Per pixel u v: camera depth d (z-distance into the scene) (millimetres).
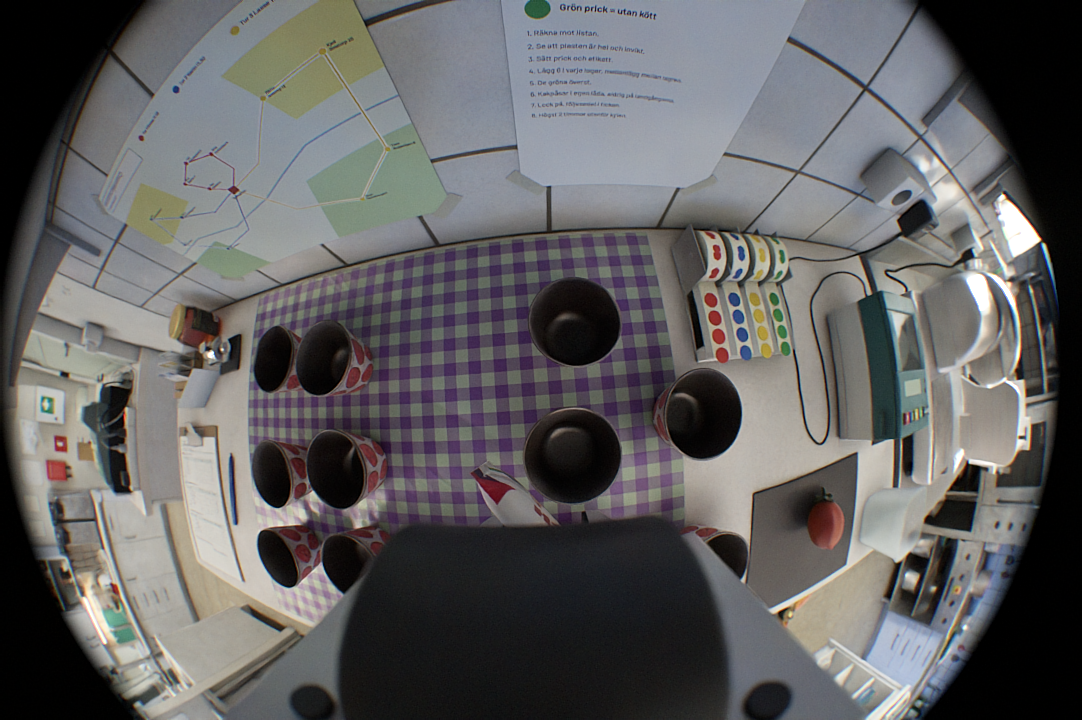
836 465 285
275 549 281
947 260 219
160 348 522
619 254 366
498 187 286
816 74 91
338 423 351
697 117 183
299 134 160
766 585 265
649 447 321
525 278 368
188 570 1122
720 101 159
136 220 121
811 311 331
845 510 267
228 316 407
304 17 65
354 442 273
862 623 698
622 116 195
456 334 361
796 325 332
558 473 313
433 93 164
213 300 376
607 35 120
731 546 251
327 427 351
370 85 141
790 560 267
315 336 313
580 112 193
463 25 110
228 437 362
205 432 365
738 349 305
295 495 277
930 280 312
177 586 948
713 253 286
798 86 112
